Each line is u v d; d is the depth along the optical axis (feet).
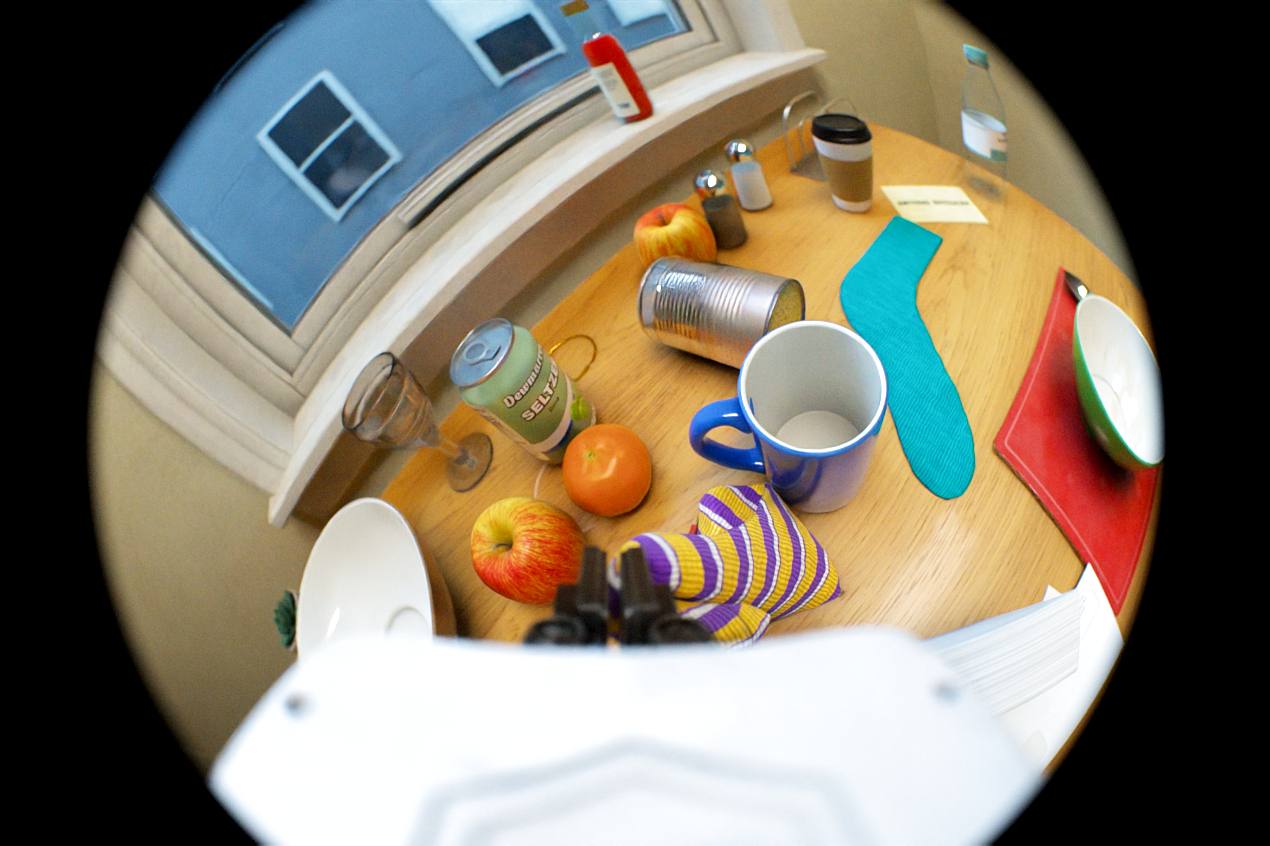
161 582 0.846
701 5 1.149
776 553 0.653
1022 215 0.823
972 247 0.903
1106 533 0.391
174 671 0.945
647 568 0.362
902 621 0.662
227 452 0.988
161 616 0.853
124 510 0.595
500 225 1.199
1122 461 0.327
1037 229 0.771
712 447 0.848
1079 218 1.342
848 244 1.116
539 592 0.870
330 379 1.326
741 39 1.367
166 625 0.889
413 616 1.141
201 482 0.959
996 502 0.647
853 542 0.786
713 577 0.511
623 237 1.628
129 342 0.454
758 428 0.652
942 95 1.954
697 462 1.024
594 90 1.349
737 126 1.479
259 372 1.176
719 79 1.265
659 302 1.009
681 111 1.214
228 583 1.213
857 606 0.724
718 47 1.378
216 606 1.183
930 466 0.758
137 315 0.483
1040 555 0.529
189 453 0.873
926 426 0.797
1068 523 0.491
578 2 0.758
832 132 0.892
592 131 1.359
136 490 0.655
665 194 1.598
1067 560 0.470
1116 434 0.328
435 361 1.426
